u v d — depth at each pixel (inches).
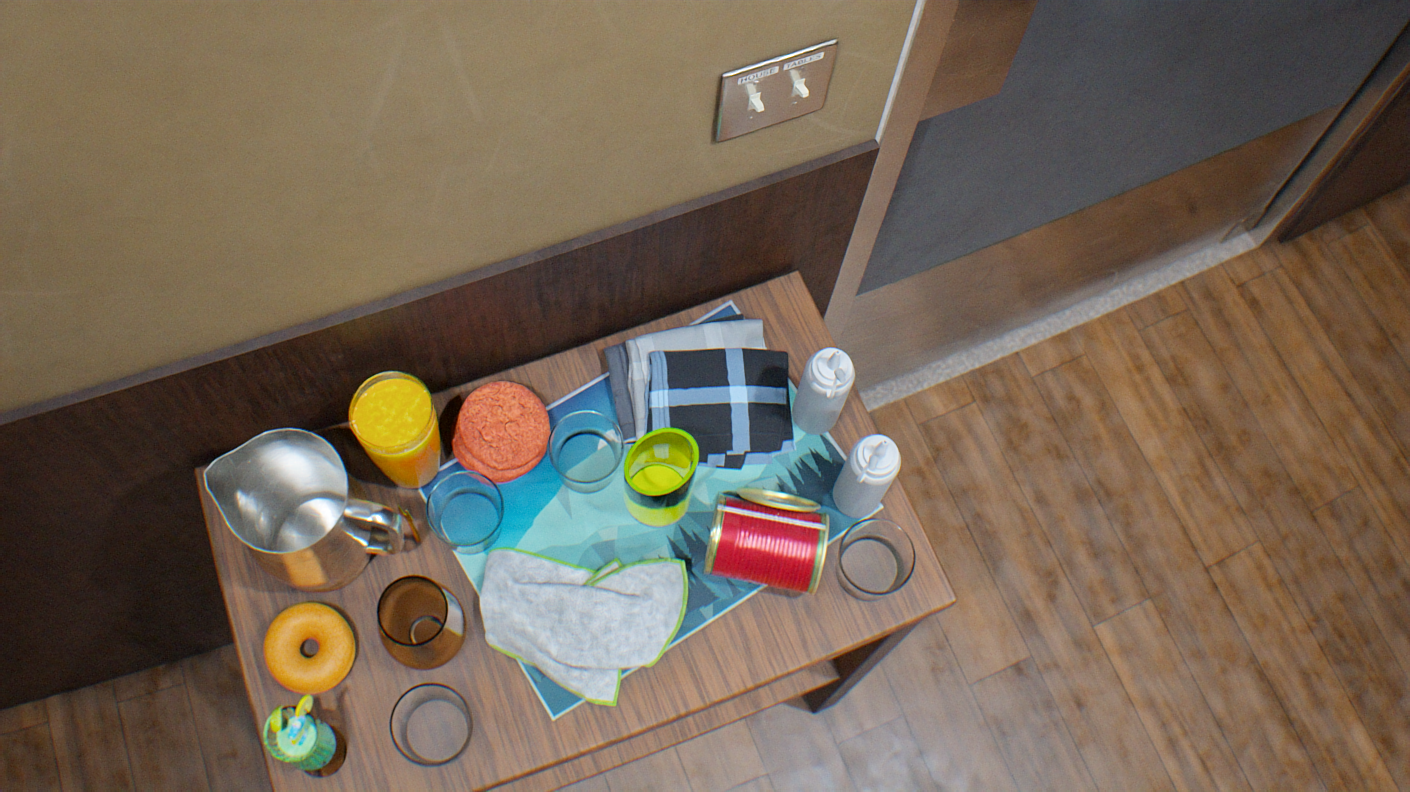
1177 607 82.25
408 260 49.47
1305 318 95.30
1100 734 77.29
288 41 37.18
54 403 47.81
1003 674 79.78
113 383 48.45
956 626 81.73
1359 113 84.24
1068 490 87.37
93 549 59.72
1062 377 92.50
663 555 53.83
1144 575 83.65
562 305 56.44
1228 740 76.75
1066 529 85.68
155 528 60.20
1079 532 85.55
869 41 49.53
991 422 90.41
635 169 50.43
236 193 41.97
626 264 55.57
